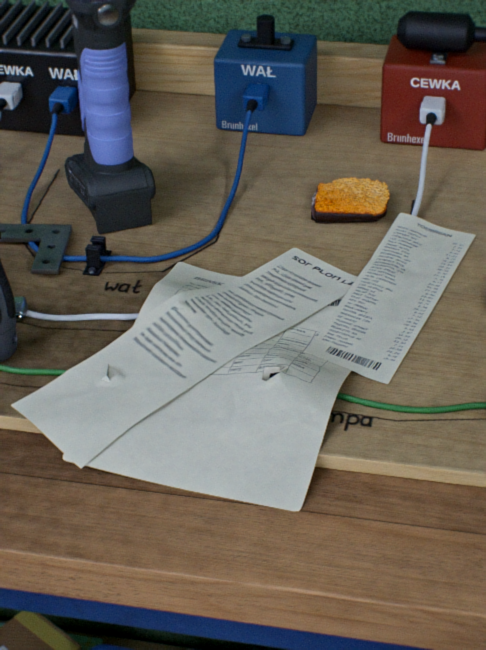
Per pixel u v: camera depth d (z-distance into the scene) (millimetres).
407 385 904
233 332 942
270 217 1073
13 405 895
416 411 879
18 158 1156
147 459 861
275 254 1031
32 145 1174
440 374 912
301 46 1163
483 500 834
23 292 999
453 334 947
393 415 880
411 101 1134
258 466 852
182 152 1158
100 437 872
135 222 1061
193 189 1109
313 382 884
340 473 856
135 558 802
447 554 799
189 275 1000
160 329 938
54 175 1132
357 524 820
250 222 1068
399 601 771
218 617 805
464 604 768
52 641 1612
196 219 1073
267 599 788
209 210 1083
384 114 1145
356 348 934
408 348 934
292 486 841
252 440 862
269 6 1239
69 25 1183
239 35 1183
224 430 868
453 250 1028
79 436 873
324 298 978
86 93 1016
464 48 1117
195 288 975
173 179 1123
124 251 1039
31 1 1284
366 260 1022
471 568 789
